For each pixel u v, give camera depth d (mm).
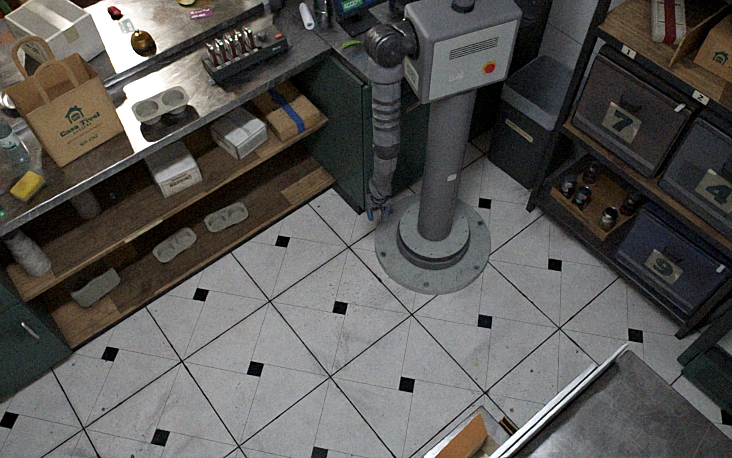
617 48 2079
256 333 2695
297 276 2848
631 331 2659
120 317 2649
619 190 2882
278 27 2411
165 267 2765
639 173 2351
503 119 2914
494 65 1958
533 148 2868
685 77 1953
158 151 2471
